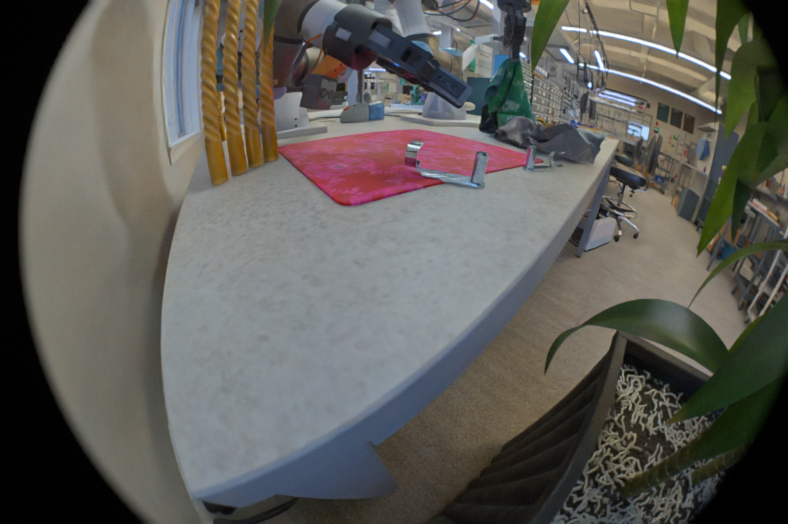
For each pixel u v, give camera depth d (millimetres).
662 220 2312
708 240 211
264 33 69
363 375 57
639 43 3483
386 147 301
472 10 1215
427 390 70
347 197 155
